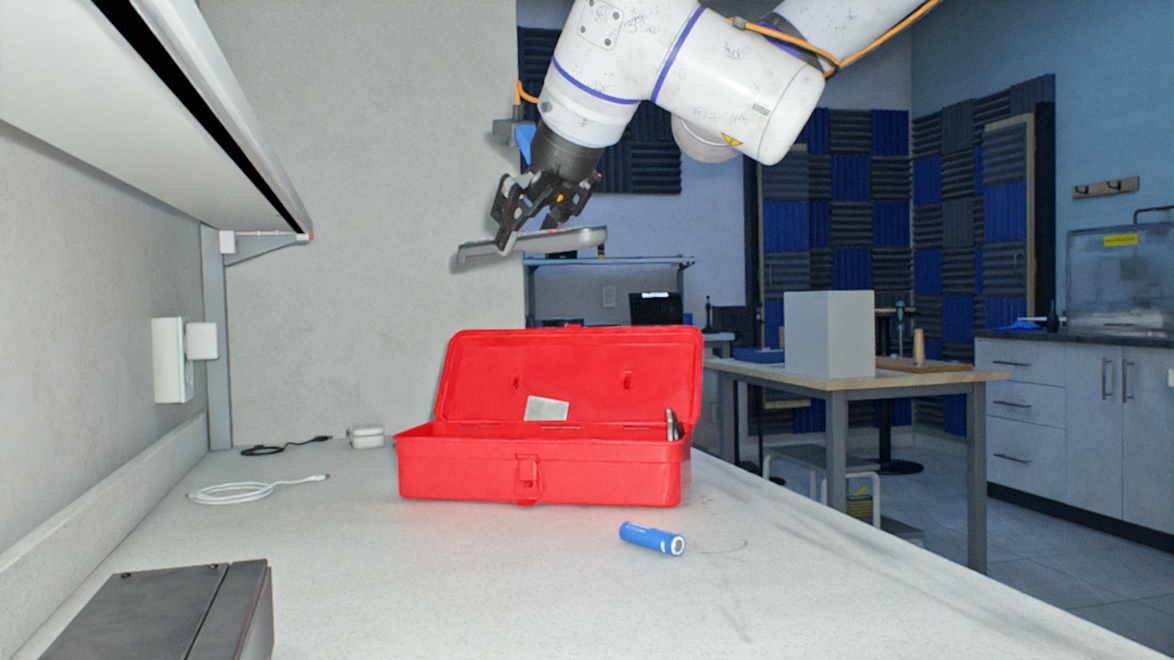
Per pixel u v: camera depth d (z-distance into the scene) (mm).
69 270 817
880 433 4827
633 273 4949
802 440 5266
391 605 634
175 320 1143
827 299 2472
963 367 2607
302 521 881
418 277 1738
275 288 1669
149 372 1118
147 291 1123
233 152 555
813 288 5213
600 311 4906
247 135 546
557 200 972
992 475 4035
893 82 5343
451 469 943
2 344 656
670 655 535
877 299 5313
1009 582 2955
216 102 431
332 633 584
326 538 816
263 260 1661
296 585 684
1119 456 3354
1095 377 3450
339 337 1702
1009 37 4568
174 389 1146
